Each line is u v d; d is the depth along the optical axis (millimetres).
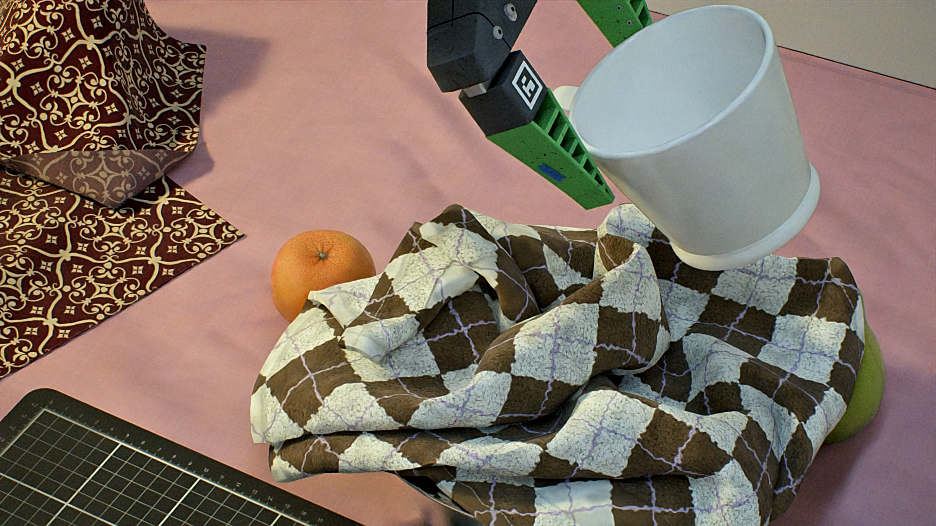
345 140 1474
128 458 1268
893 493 1274
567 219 1428
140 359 1326
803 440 1182
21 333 1336
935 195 1458
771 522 1255
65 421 1286
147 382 1313
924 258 1414
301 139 1473
